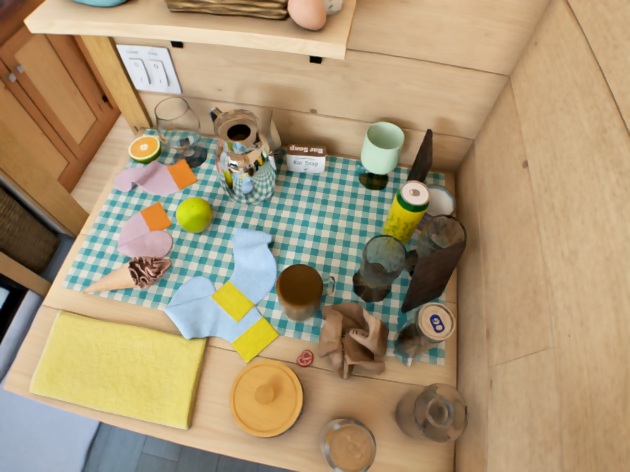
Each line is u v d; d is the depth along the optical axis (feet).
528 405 1.258
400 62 2.015
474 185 2.276
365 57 2.031
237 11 1.462
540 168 1.482
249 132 2.161
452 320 1.637
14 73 4.421
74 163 5.954
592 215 1.101
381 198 2.589
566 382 1.078
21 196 4.680
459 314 2.157
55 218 5.110
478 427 1.612
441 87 2.104
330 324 1.918
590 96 1.181
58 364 1.920
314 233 2.431
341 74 2.165
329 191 2.608
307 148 2.545
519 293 1.494
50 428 4.197
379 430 1.841
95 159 6.490
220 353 2.024
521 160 1.670
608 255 0.998
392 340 2.082
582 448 0.933
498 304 1.671
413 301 2.067
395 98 2.245
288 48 1.457
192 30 1.452
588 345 1.013
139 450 4.174
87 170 6.356
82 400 1.840
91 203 5.996
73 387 1.865
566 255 1.210
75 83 5.607
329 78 2.207
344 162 2.749
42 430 4.177
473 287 2.018
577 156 1.226
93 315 2.107
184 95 2.548
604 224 1.036
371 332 1.863
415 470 1.744
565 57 1.370
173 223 2.443
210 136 2.859
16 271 4.496
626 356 0.855
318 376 1.976
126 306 2.143
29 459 3.992
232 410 1.502
